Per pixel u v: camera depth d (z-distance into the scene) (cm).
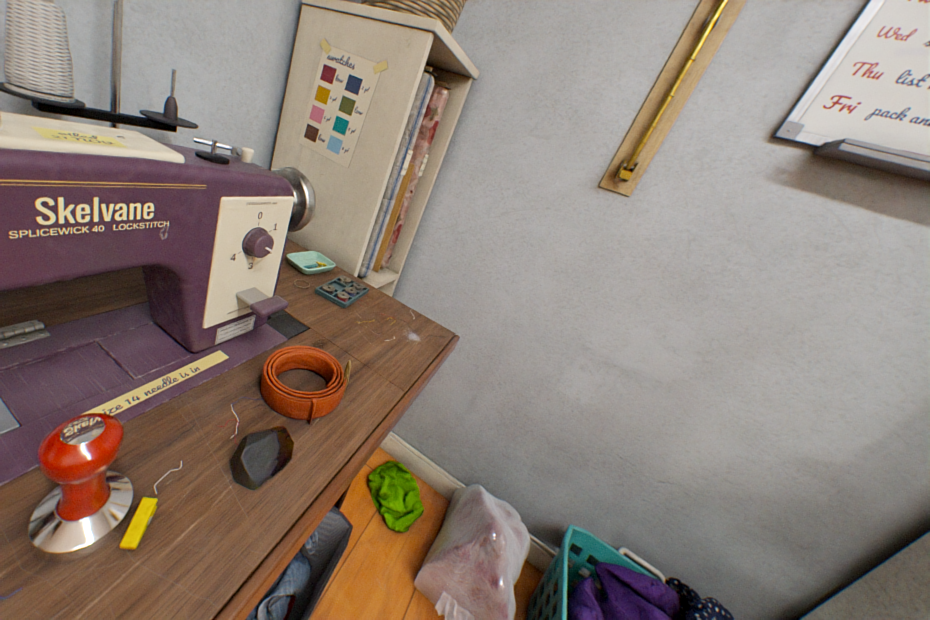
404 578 94.0
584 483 97.2
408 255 110.5
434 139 95.2
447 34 66.5
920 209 60.6
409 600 89.9
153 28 56.6
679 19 70.6
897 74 58.6
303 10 75.1
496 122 90.7
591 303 88.0
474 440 111.5
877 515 70.2
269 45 75.0
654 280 80.8
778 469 76.4
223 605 23.9
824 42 62.2
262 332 51.3
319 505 31.7
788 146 66.7
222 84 70.3
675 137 74.3
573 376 93.3
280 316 56.3
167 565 24.7
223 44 66.9
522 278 94.9
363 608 85.4
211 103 70.1
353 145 75.3
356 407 43.9
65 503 23.3
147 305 48.6
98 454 21.8
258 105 79.4
